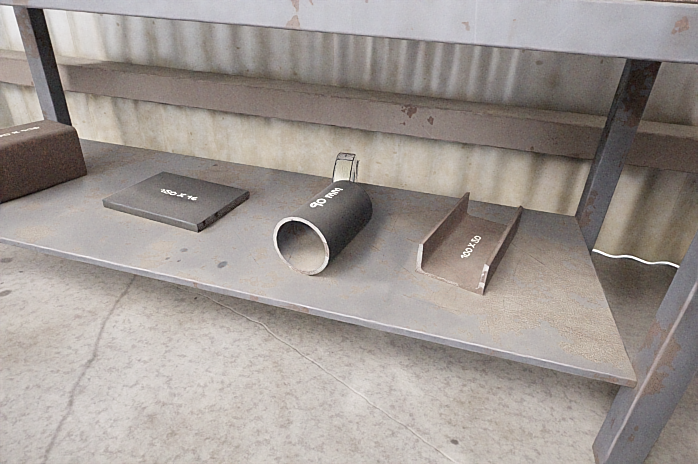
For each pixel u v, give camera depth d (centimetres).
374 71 98.1
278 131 110.9
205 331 73.6
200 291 82.8
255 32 102.5
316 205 62.6
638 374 49.2
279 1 39.0
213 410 60.3
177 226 72.8
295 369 67.4
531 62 90.1
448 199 88.3
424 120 89.4
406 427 59.6
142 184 83.2
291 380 65.5
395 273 64.6
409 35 37.4
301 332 74.6
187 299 80.6
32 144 78.2
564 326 56.2
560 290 63.0
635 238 100.2
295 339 73.0
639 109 71.2
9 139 76.6
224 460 54.2
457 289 62.0
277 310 79.2
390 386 65.5
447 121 88.2
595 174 77.5
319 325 76.3
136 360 67.3
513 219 71.0
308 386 64.7
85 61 111.2
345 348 71.8
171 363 67.2
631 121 72.2
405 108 89.3
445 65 93.7
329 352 70.9
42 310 76.0
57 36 115.2
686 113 86.9
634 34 33.2
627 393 51.0
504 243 66.6
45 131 81.3
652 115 88.2
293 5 38.9
